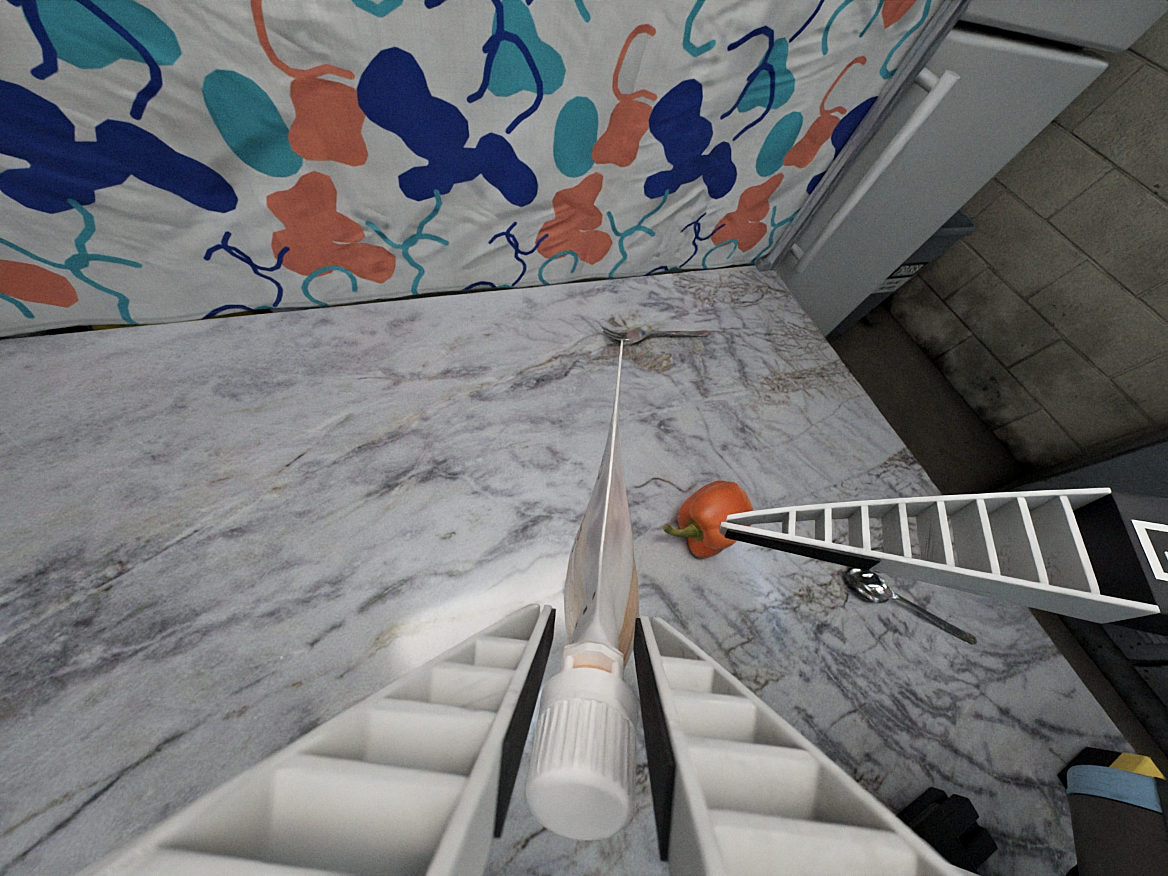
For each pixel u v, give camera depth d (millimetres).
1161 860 231
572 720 72
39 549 359
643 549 475
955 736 450
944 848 357
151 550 376
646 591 453
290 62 335
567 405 548
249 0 300
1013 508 132
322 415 470
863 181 707
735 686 66
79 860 284
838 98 545
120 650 339
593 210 562
